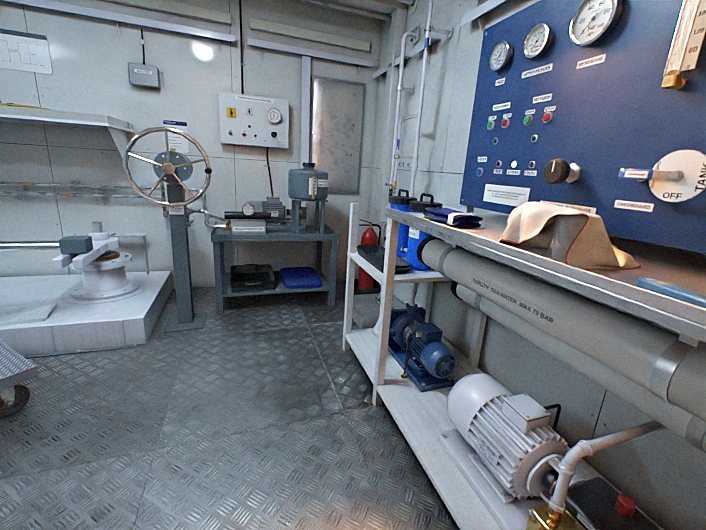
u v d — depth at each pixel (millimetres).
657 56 714
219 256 2186
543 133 986
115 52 2166
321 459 1217
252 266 2730
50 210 2271
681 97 678
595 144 844
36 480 1071
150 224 2496
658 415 722
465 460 1082
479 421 1042
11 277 2261
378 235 2869
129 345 1841
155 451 1209
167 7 2162
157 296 2155
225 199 2626
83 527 947
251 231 2292
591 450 712
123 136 2209
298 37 2473
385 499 1086
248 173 2631
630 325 627
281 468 1171
